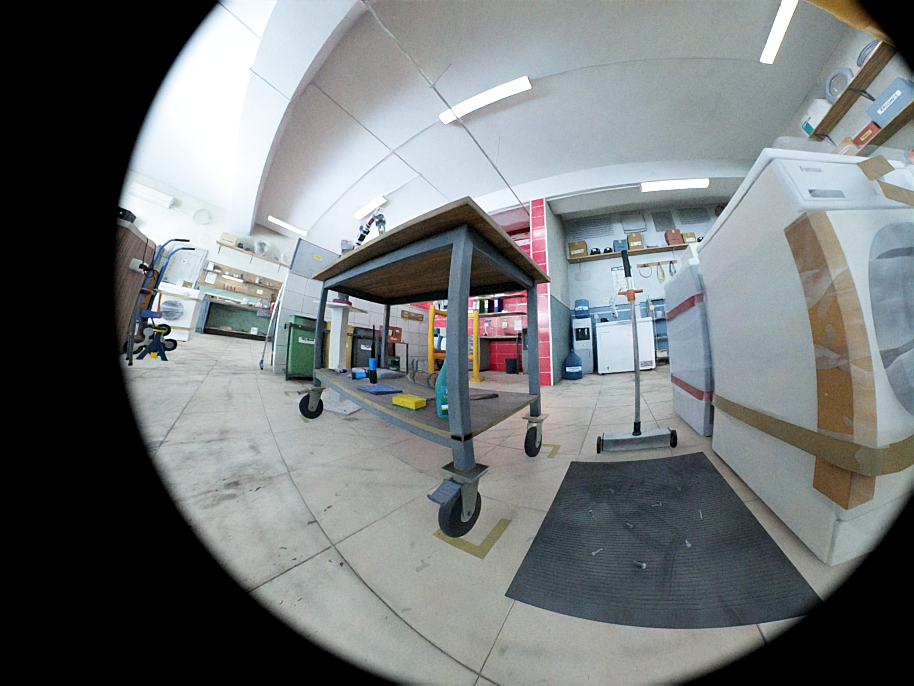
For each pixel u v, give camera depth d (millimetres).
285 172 1968
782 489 163
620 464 613
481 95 1880
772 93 1190
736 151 2319
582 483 522
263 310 2743
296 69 670
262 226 2942
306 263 1657
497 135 2588
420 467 560
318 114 1414
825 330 164
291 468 273
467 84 1743
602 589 141
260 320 2841
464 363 465
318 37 550
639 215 4368
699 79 1433
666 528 251
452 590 133
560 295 3610
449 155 2831
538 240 3235
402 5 726
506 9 964
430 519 309
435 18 929
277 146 1463
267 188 2058
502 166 3217
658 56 1314
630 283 924
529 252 4974
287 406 632
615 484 488
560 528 318
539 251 3181
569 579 170
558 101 2082
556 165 3248
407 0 699
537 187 3532
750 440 318
